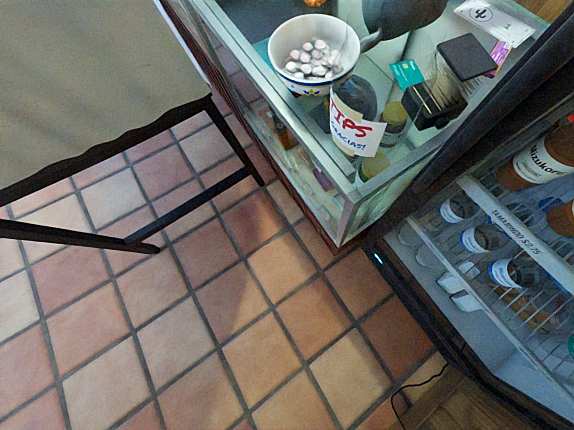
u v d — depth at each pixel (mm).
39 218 1326
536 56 145
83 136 594
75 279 1217
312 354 1090
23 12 404
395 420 1008
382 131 270
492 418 767
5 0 386
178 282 1202
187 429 1011
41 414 1046
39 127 533
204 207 1336
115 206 1344
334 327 1124
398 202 510
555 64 141
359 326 1128
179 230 1293
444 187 355
